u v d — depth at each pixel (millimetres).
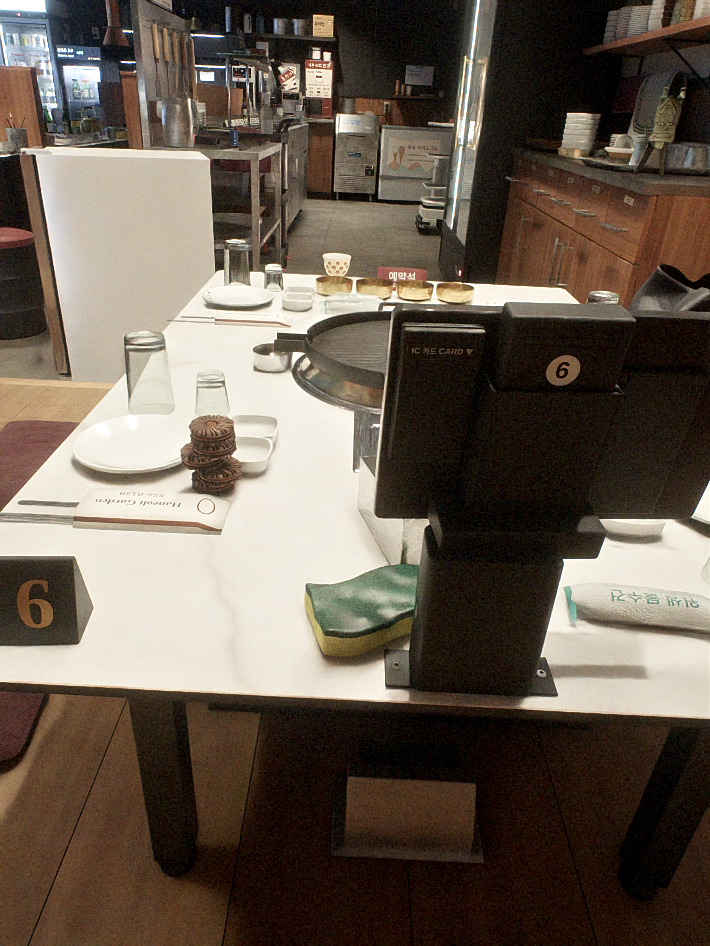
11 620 516
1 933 657
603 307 391
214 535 667
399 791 734
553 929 684
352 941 665
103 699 917
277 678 505
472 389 415
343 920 682
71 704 907
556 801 812
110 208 2208
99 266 2285
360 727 896
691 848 767
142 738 607
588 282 2170
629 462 464
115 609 565
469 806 733
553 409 406
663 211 1756
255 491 747
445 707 492
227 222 3233
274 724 893
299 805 792
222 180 4069
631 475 471
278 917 682
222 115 5892
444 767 757
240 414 870
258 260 2845
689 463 478
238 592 592
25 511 690
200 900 693
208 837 752
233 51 4780
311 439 869
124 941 656
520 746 881
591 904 707
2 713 845
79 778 810
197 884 707
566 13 3066
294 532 679
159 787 641
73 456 799
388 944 664
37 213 2156
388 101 8293
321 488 759
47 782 803
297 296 1444
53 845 736
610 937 680
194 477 737
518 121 3286
